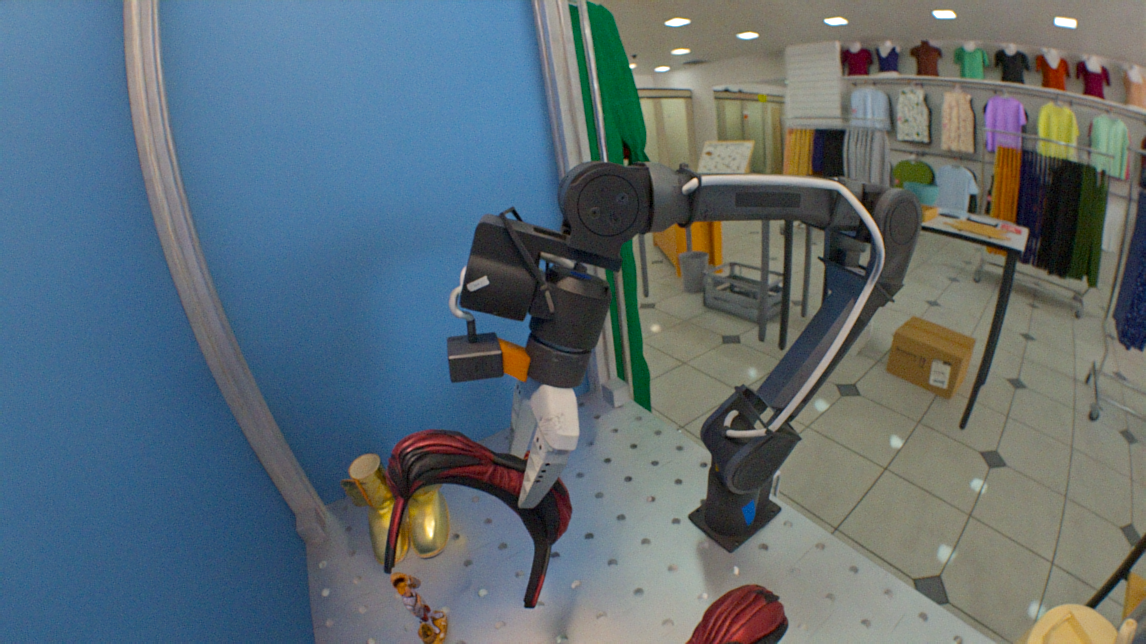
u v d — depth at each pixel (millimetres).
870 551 1060
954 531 996
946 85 3237
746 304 2600
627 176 269
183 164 352
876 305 352
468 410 689
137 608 142
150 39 242
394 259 549
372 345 571
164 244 344
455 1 454
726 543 457
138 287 277
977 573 830
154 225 328
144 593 156
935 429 1434
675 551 467
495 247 291
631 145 1137
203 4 282
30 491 90
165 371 302
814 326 387
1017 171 1998
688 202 292
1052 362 1540
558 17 507
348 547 520
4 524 63
